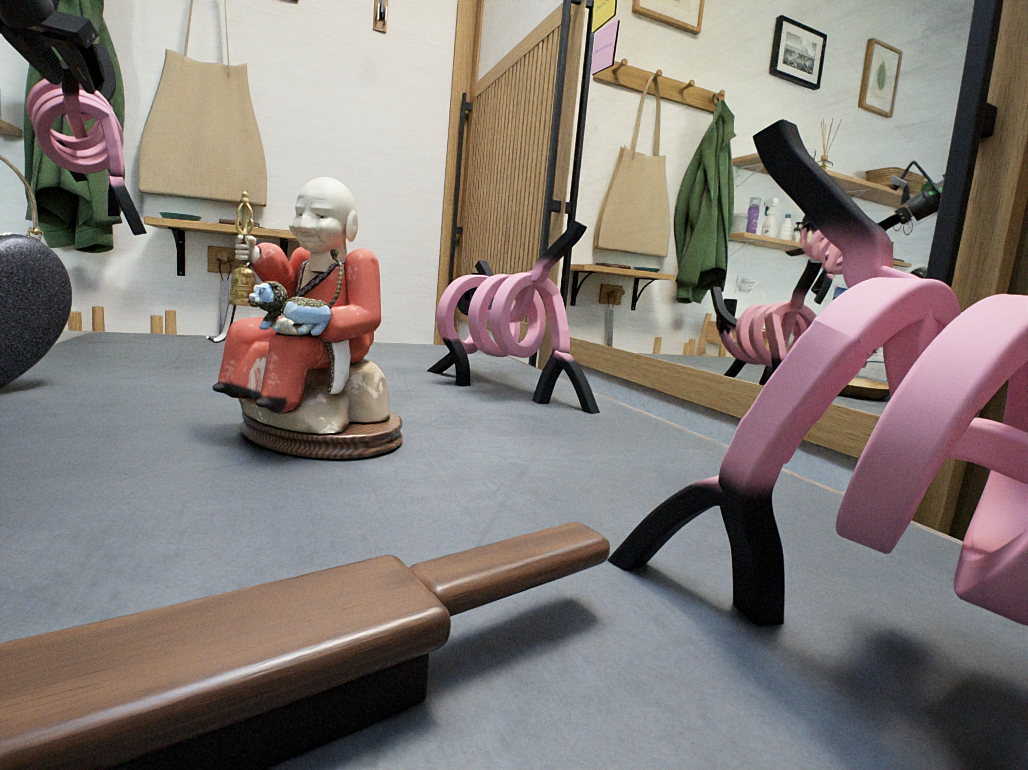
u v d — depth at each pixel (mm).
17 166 1389
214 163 1514
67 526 271
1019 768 169
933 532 374
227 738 140
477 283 733
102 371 631
